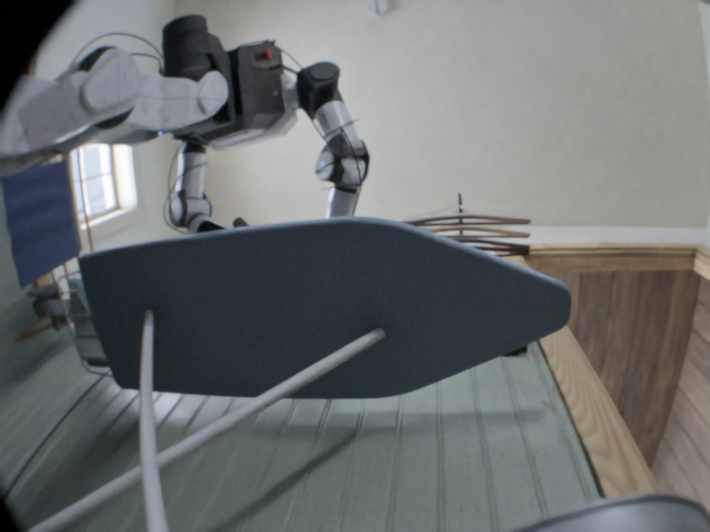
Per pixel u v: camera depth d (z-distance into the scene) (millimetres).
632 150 2279
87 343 853
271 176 2390
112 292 782
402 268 755
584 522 226
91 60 357
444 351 819
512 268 753
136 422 845
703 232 2337
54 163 964
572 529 224
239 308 791
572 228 2411
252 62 873
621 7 1897
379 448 793
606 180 2364
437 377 842
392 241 736
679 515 221
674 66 2026
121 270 760
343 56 2105
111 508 571
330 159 991
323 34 2044
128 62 412
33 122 279
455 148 2324
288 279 766
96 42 1269
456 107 2229
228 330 811
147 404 467
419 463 749
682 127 2189
